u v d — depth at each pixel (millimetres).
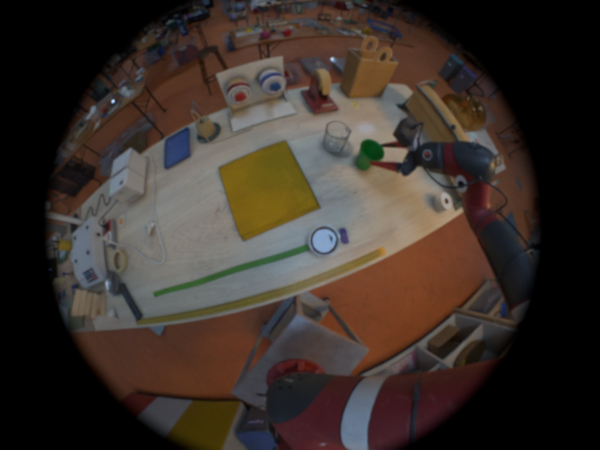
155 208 578
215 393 1171
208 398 1150
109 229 524
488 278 1248
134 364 1170
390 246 550
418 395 82
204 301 521
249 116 630
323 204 575
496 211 233
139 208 579
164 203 581
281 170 590
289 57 1939
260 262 544
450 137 464
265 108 638
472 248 1419
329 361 484
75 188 1610
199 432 632
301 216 568
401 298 1357
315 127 629
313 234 515
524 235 1425
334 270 538
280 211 566
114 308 494
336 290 1385
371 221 565
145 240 556
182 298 520
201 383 1191
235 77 470
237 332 1320
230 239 557
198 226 564
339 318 864
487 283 1217
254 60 1937
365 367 1239
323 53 1977
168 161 611
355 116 644
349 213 570
